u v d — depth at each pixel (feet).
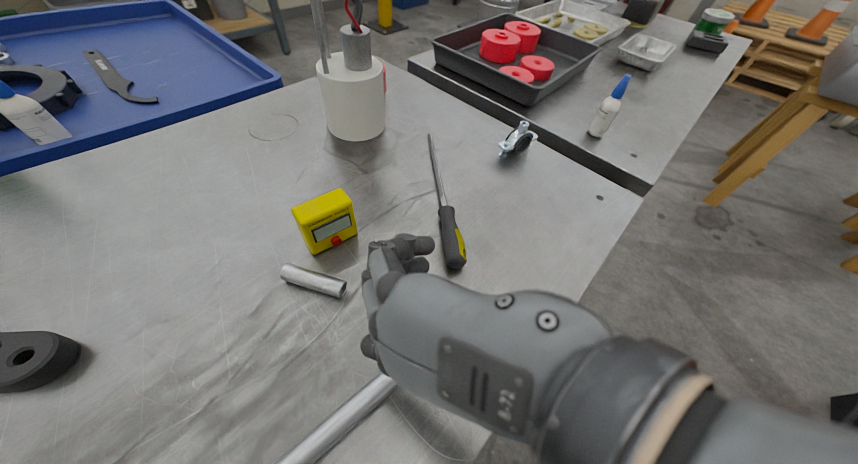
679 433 0.258
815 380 4.008
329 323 0.992
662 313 4.373
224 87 1.932
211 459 0.760
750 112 8.437
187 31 2.336
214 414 0.815
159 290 1.003
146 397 0.825
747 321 4.432
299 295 1.039
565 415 0.298
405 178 1.435
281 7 9.044
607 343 0.330
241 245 1.135
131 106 1.723
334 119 1.487
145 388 0.837
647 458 0.249
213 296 1.008
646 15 3.088
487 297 0.429
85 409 0.800
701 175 6.482
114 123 1.623
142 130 1.525
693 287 4.702
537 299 0.388
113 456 0.750
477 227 1.297
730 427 0.245
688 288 4.681
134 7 2.307
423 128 1.690
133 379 0.847
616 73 2.389
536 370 0.356
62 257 1.043
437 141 1.630
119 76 1.857
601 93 2.157
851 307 4.764
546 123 1.845
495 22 2.508
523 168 1.563
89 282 0.999
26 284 0.979
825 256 5.368
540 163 1.602
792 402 3.809
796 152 7.366
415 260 0.773
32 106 1.368
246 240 1.150
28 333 0.830
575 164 1.627
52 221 1.122
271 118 1.620
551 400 0.321
